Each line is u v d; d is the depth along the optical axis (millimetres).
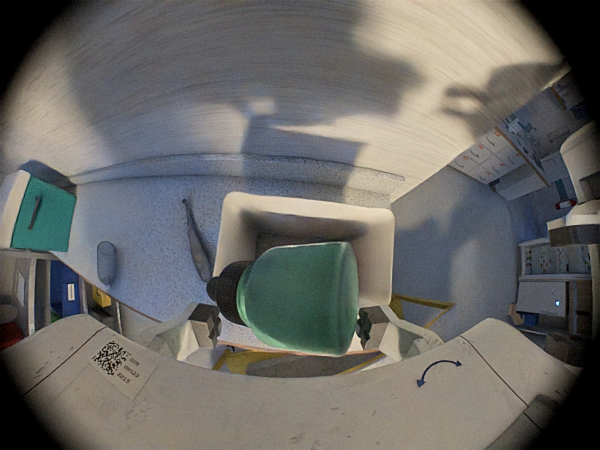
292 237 366
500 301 1215
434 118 162
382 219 194
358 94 168
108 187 371
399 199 1361
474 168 1210
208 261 351
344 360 842
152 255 346
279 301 65
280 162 319
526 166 768
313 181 380
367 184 360
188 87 157
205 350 1100
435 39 59
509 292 1238
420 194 1382
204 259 328
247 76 154
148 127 217
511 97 59
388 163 298
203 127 244
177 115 206
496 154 839
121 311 1085
